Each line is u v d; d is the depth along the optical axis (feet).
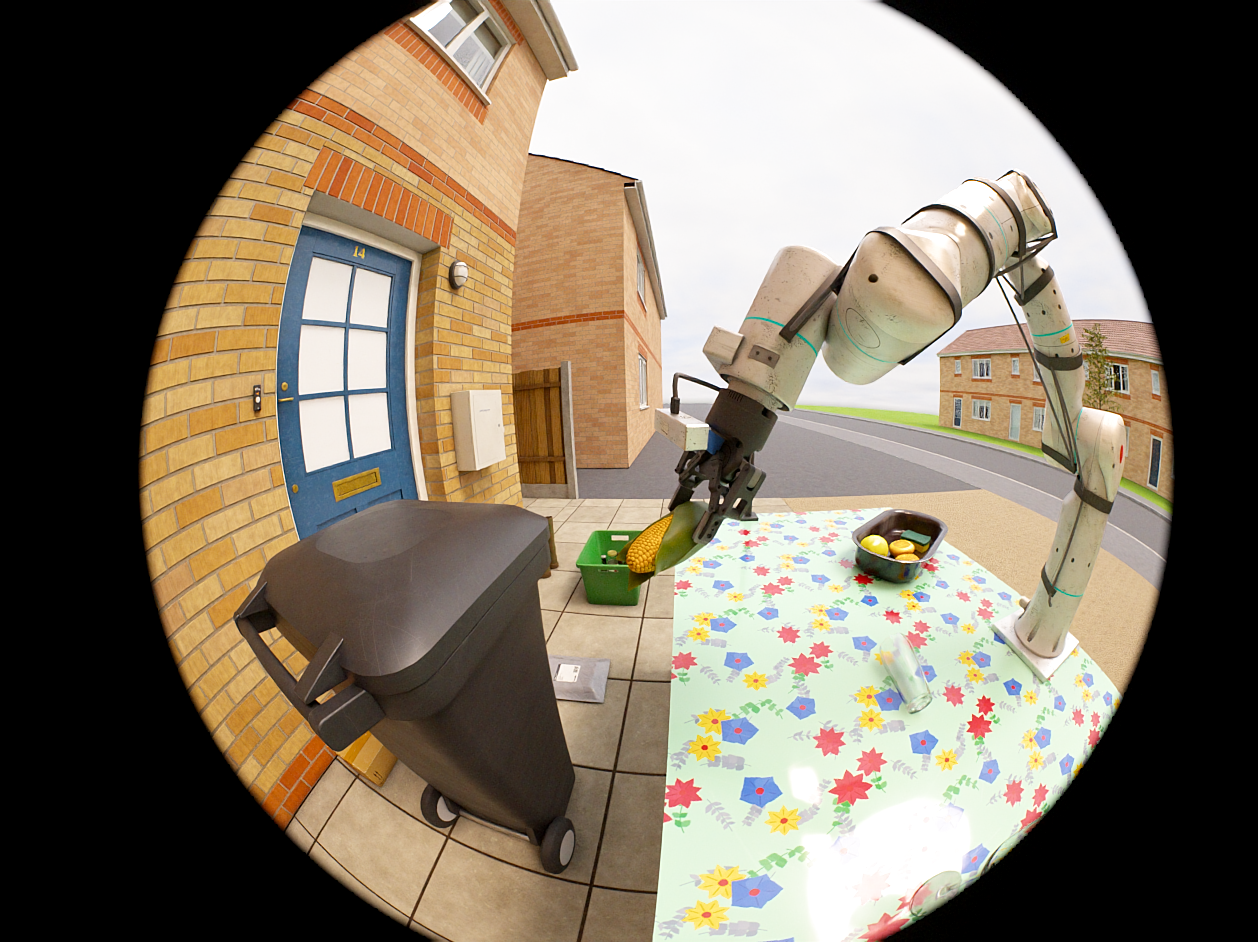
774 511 10.215
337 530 1.185
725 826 0.590
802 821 0.542
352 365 3.158
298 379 2.163
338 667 0.524
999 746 0.382
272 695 0.853
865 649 1.342
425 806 1.150
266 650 0.403
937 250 0.481
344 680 0.528
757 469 1.035
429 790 1.320
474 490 5.873
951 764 0.480
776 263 1.022
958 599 1.482
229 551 0.899
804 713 1.045
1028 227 0.333
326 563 0.866
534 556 1.611
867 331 0.721
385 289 3.478
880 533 2.548
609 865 1.269
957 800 0.296
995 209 0.363
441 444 4.837
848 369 1.039
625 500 11.857
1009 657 0.805
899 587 1.817
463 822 1.382
